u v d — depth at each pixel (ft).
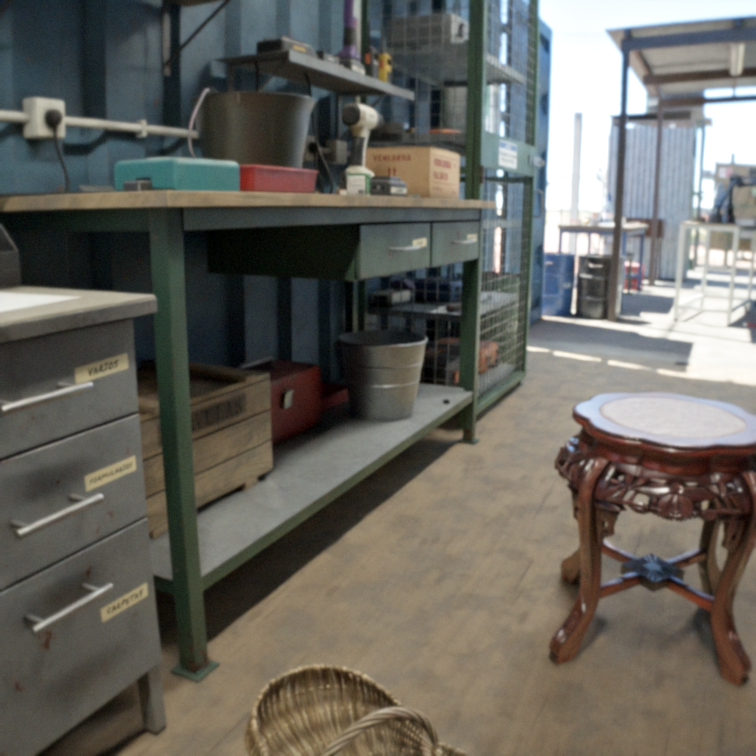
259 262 6.286
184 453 4.171
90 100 5.563
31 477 2.949
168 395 4.065
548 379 12.613
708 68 21.941
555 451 8.877
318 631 5.033
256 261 6.297
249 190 4.434
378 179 6.441
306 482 6.027
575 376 12.862
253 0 7.120
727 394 11.699
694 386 12.223
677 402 5.046
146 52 6.065
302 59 6.492
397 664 4.664
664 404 4.991
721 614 4.404
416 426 7.598
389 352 7.457
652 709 4.159
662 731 3.959
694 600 4.611
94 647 3.362
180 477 4.162
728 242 38.747
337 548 6.304
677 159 29.849
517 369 11.688
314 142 8.127
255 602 5.395
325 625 5.110
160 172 3.844
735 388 12.111
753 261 21.305
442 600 5.466
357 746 3.817
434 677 4.527
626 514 7.020
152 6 6.036
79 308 3.007
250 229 6.258
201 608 4.456
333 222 5.445
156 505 4.907
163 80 6.303
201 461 5.292
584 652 4.775
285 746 3.723
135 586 3.599
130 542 3.540
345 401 8.532
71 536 3.181
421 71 10.776
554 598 5.484
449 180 8.204
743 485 4.151
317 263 6.039
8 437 2.824
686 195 30.014
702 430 4.395
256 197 4.333
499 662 4.683
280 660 4.683
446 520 6.898
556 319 19.448
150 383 5.544
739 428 4.437
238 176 4.257
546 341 16.205
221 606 5.323
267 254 6.234
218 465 5.481
